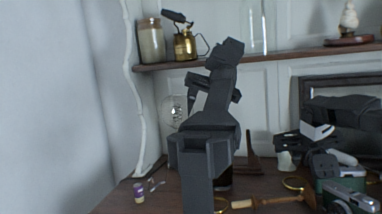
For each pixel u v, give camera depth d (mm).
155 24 902
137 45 957
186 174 395
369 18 820
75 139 1047
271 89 935
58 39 991
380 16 812
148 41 903
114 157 1247
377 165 839
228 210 720
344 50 718
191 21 967
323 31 859
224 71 572
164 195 822
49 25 957
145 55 920
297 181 822
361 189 723
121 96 1161
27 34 877
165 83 1044
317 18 855
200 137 407
